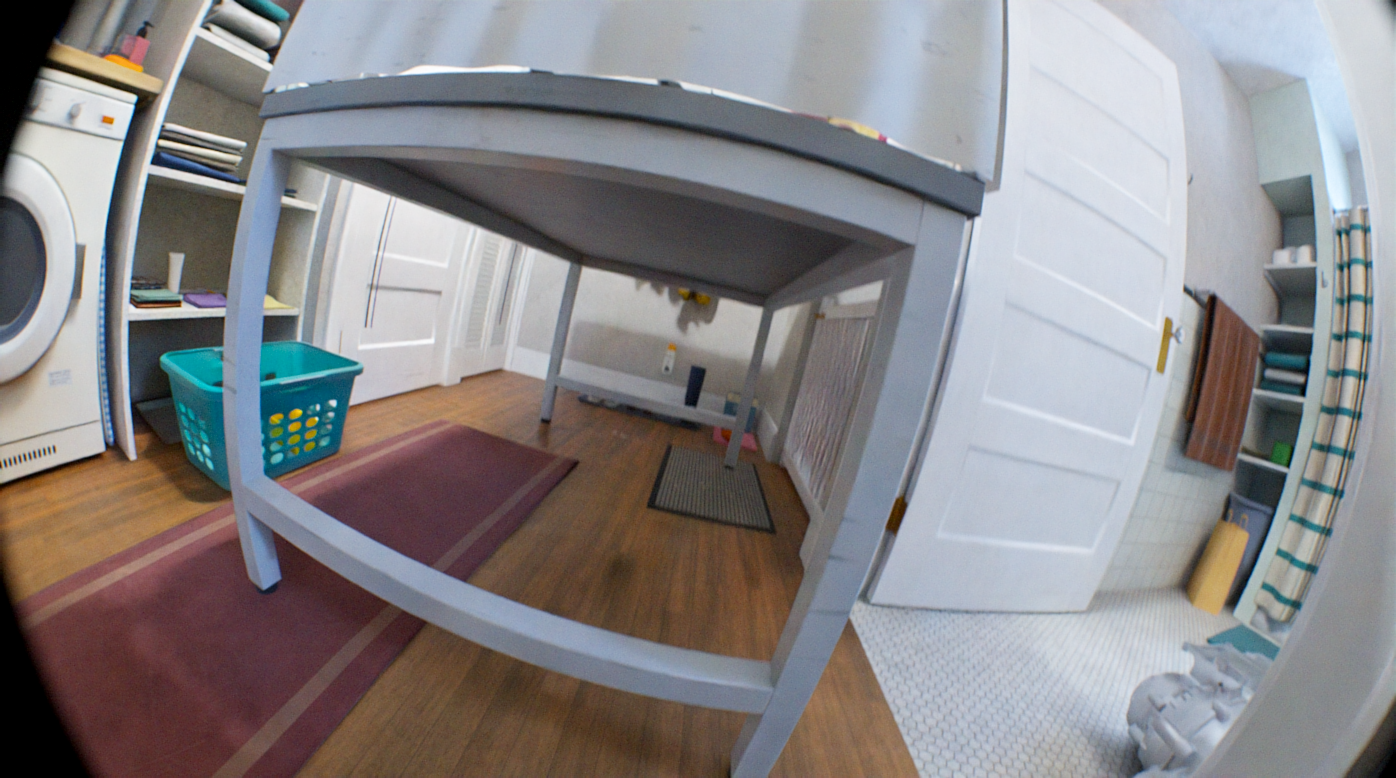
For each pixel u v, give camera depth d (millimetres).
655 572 927
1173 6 819
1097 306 874
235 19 335
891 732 548
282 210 873
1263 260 1023
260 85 564
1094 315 877
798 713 397
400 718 345
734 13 291
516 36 284
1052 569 960
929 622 915
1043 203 856
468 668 485
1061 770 415
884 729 555
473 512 910
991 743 509
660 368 2619
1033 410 915
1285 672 76
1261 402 1087
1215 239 1001
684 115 312
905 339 349
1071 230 863
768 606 894
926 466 918
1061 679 675
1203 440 982
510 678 501
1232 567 895
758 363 1753
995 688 663
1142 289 878
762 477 1817
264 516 355
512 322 2498
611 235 996
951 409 903
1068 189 840
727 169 328
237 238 309
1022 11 774
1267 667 275
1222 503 1153
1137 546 1130
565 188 600
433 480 979
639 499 1298
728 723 536
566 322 1712
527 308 2540
